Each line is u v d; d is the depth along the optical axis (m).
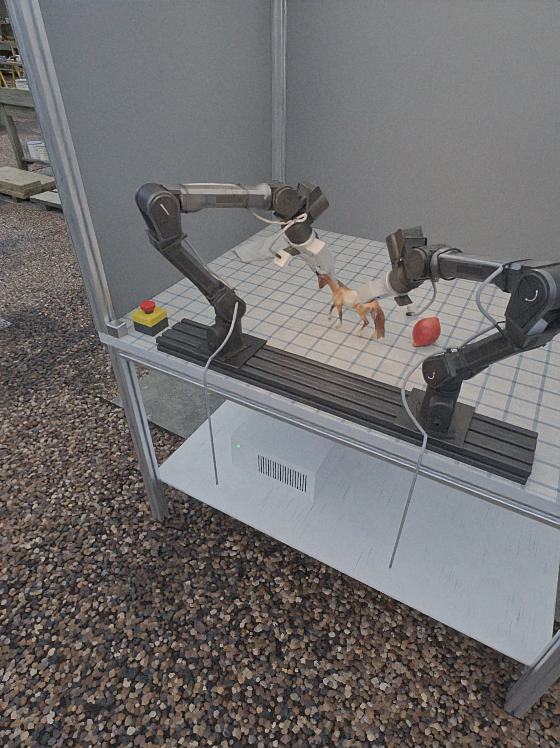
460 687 1.417
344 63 1.565
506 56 1.350
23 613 1.584
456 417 0.981
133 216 1.305
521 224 1.564
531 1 1.263
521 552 1.514
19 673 1.441
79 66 1.035
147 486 1.731
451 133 1.522
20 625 1.549
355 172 1.742
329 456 1.667
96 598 1.626
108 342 1.322
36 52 0.909
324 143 1.741
